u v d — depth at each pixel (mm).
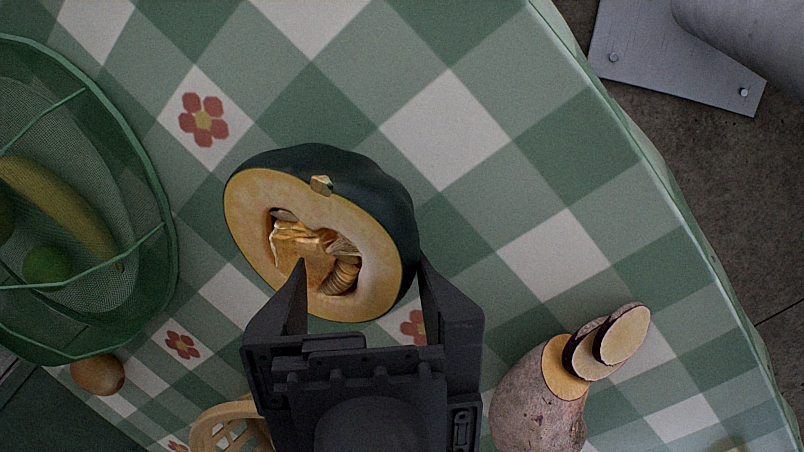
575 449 355
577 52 279
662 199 293
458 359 244
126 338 409
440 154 312
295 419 225
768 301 1131
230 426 497
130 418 642
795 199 961
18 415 1315
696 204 1040
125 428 670
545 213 319
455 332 236
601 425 428
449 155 311
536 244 333
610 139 280
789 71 431
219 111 327
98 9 299
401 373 222
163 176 371
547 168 301
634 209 302
